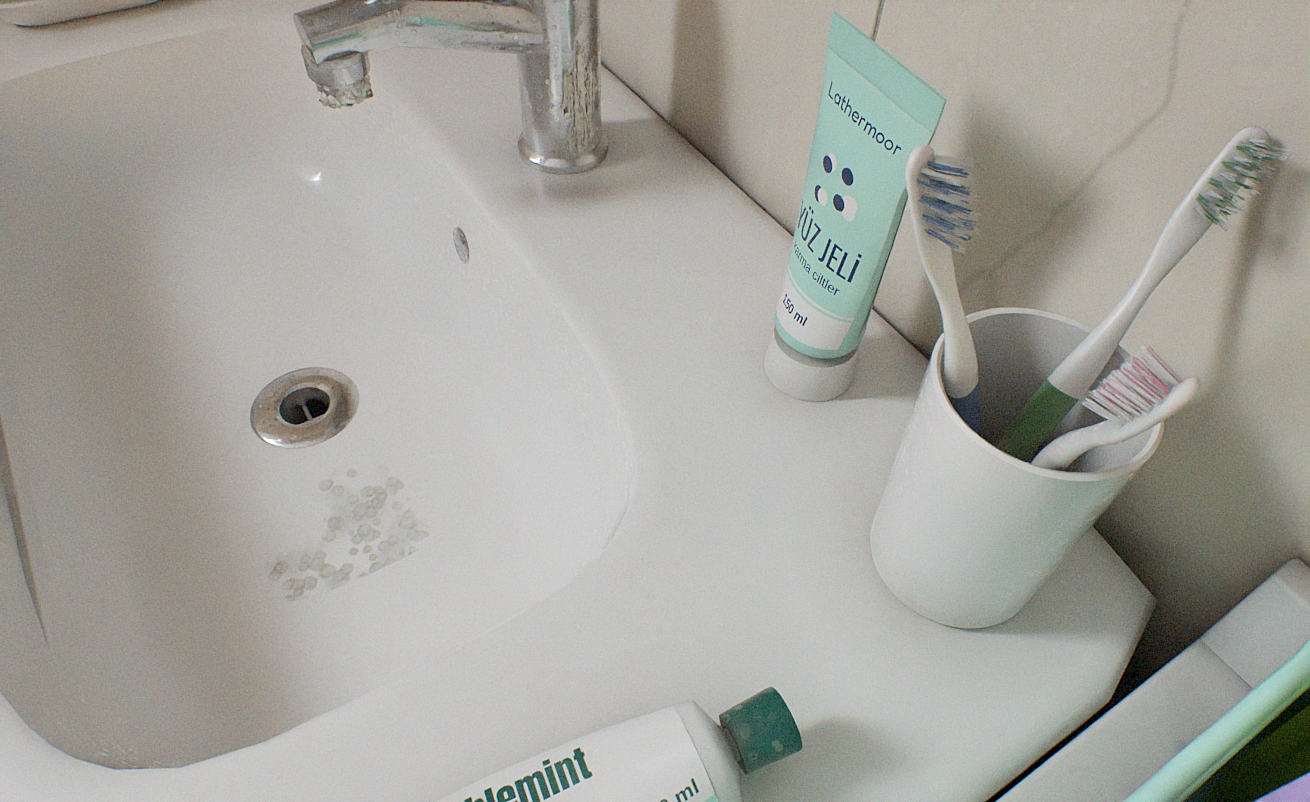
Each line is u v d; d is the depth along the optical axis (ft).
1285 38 0.813
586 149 1.674
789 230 1.624
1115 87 0.975
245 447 1.745
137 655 1.380
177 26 2.002
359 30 1.321
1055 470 0.839
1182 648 1.211
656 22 1.728
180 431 1.751
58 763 0.967
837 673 1.062
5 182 1.893
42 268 1.916
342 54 1.332
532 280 1.524
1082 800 0.976
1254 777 0.879
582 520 1.505
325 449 1.752
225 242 2.098
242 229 2.124
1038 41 1.033
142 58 1.979
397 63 1.924
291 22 2.038
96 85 1.957
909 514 1.015
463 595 1.524
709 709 1.029
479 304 1.766
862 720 1.026
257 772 0.966
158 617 1.460
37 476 1.493
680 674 1.055
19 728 0.994
